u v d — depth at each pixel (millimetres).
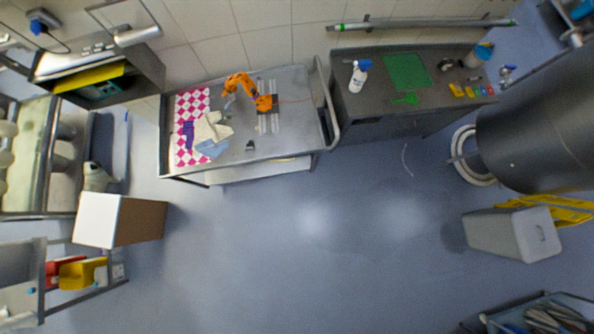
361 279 1703
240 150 1151
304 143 1147
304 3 841
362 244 1772
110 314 1630
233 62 1155
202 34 909
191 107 1224
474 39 1168
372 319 1619
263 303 1668
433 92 1150
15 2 559
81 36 744
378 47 1173
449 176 1895
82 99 961
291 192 1886
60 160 1706
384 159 1942
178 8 750
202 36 920
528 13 2447
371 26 938
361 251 1759
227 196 1883
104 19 707
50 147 1496
